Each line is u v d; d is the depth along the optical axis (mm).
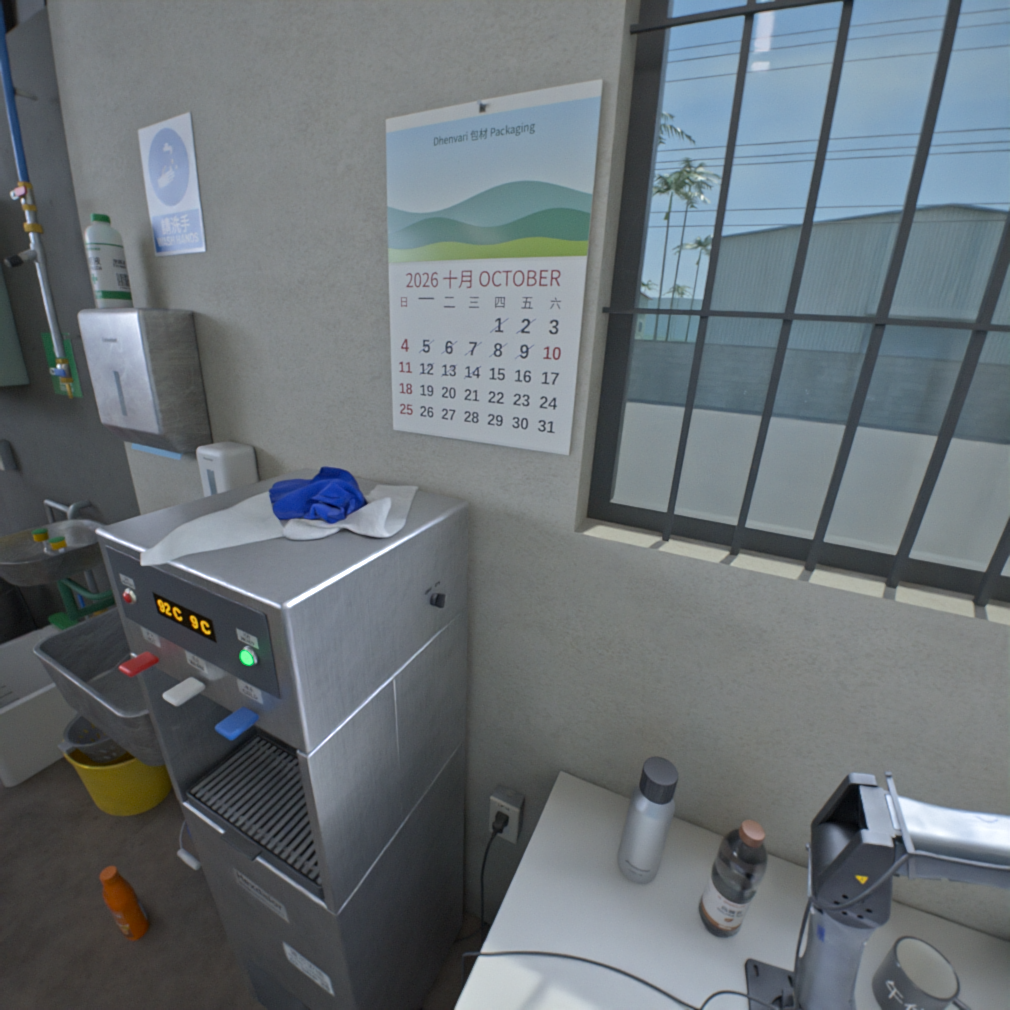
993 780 626
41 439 1651
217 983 1119
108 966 1124
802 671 704
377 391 898
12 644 1856
